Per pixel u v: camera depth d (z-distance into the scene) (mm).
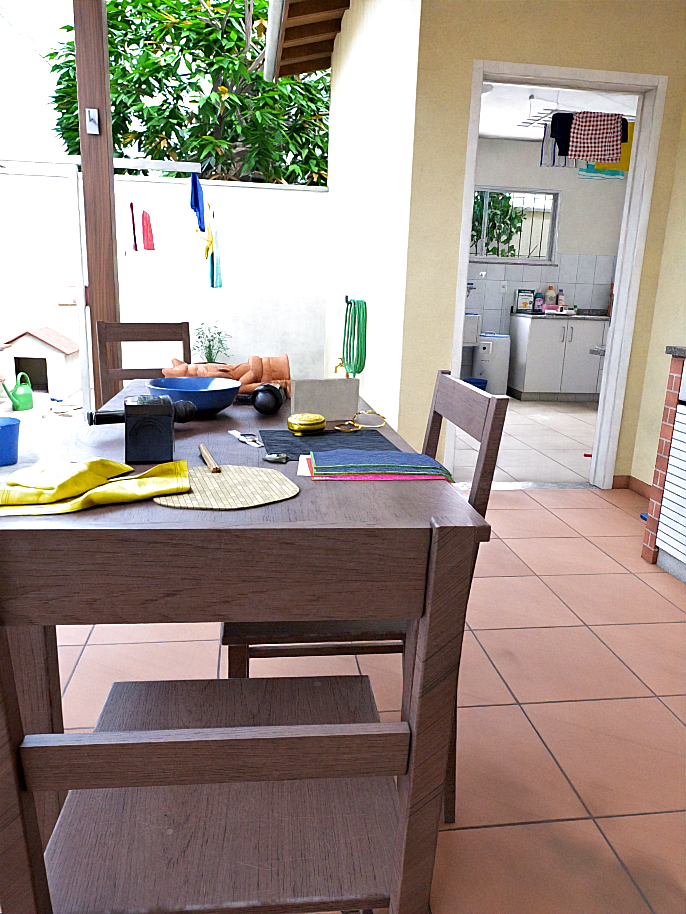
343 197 5675
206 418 1684
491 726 1726
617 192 7094
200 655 2007
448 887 1256
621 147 5141
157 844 774
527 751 1637
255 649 1681
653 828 1413
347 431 1577
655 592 2549
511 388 7245
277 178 7708
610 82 3349
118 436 1457
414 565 551
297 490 1103
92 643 2052
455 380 1442
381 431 1605
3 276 6473
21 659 977
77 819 806
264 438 1482
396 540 541
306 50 6295
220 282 6190
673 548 2669
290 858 762
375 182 4259
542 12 3230
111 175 3073
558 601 2445
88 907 694
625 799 1492
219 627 2174
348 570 546
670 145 3470
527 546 2968
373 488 1144
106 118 2971
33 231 6414
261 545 530
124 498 1015
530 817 1431
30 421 5163
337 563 543
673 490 2668
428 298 3491
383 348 4010
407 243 3409
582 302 7334
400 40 3564
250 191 6593
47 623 536
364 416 1785
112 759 589
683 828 1416
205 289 6760
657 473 2773
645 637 2208
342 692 1078
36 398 6150
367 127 4543
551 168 6939
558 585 2580
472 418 1302
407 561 549
